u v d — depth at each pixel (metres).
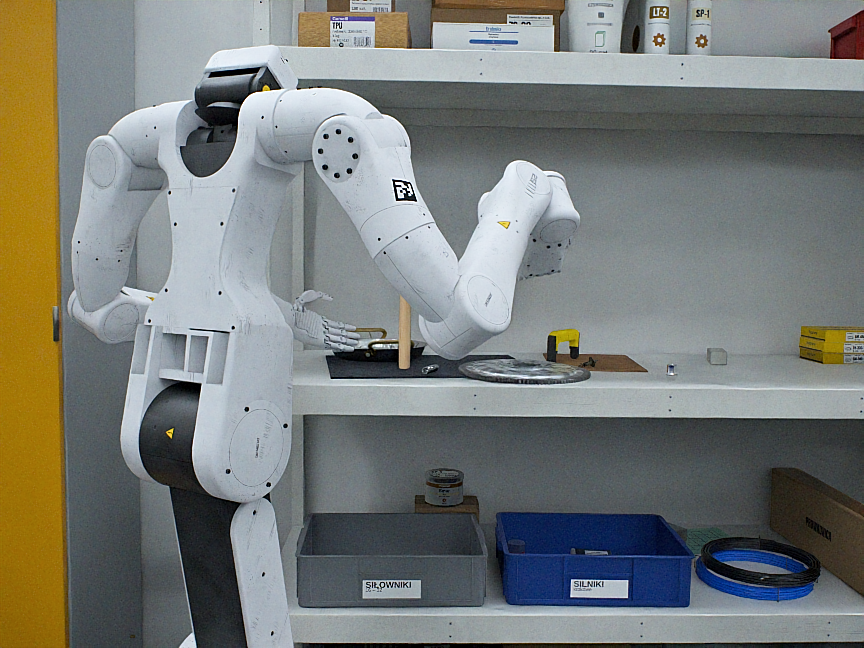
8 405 1.731
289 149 1.163
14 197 1.698
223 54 1.285
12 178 1.695
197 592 1.285
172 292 1.232
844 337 2.076
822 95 1.921
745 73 1.638
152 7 2.178
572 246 2.256
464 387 1.672
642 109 2.150
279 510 2.292
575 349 2.085
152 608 2.304
